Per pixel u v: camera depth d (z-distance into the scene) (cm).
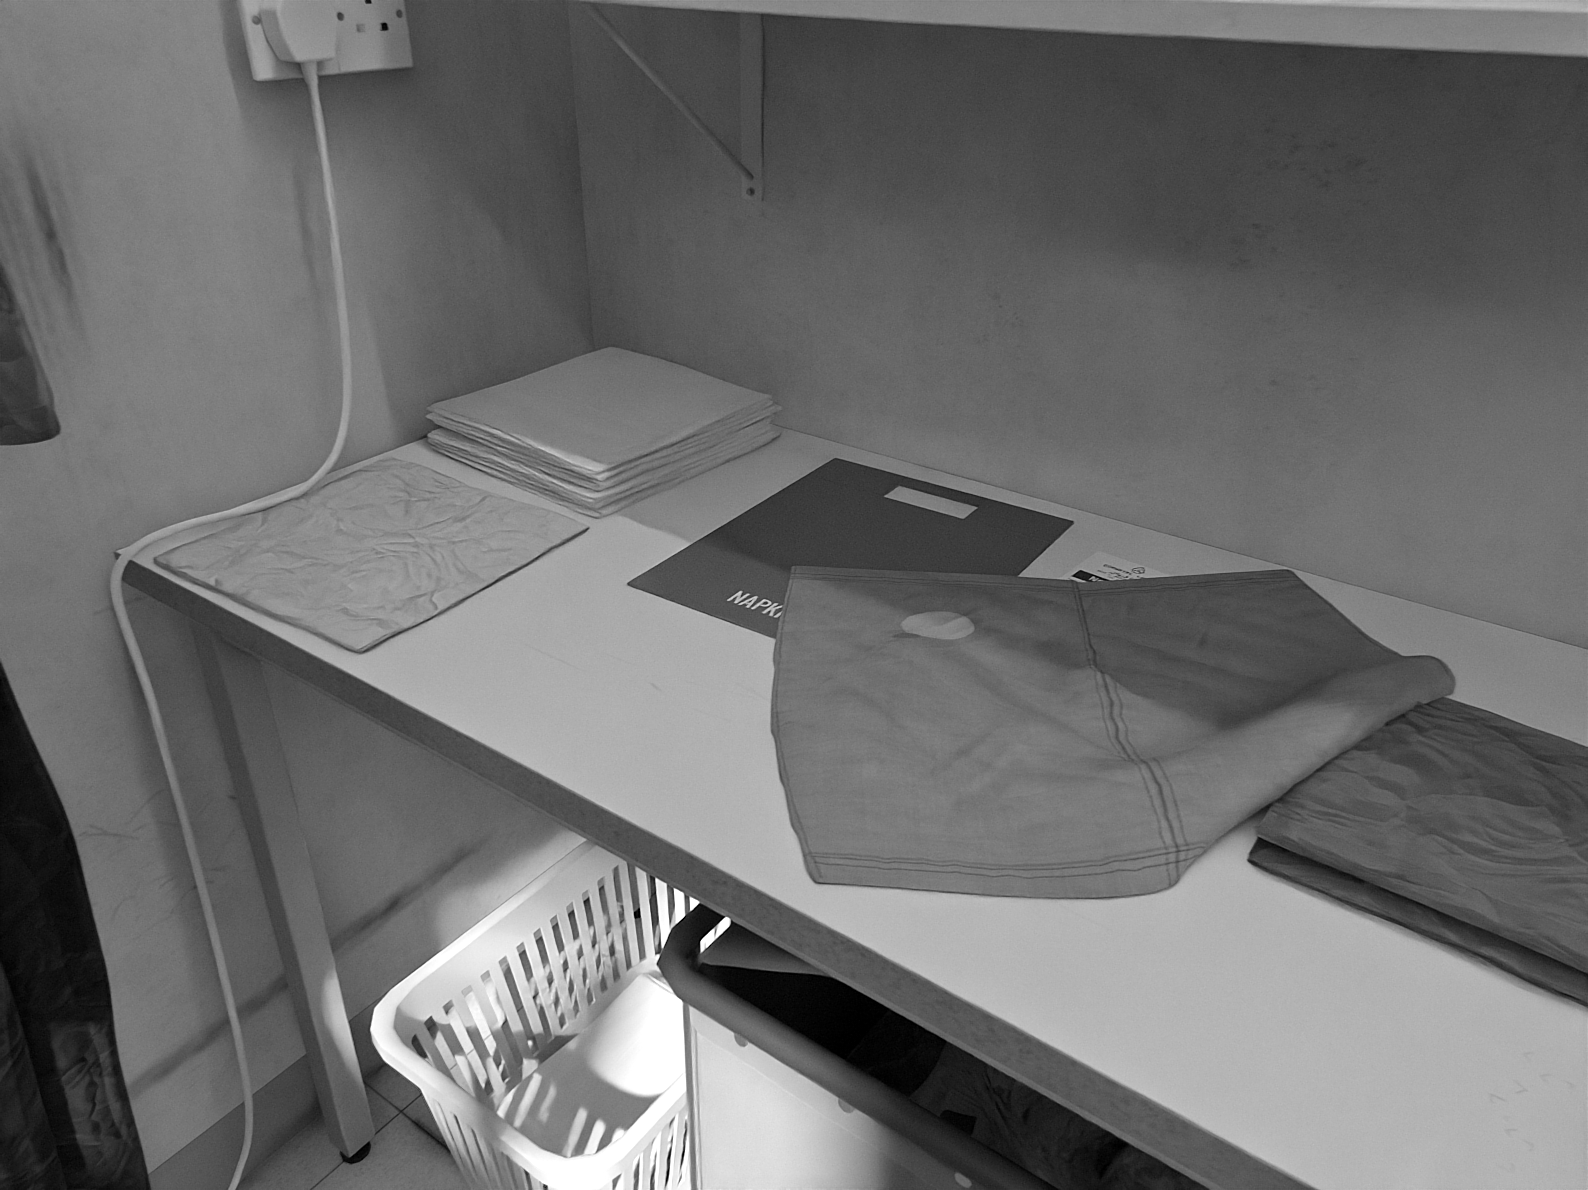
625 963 149.5
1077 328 99.7
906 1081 102.0
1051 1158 95.9
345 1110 126.4
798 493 104.9
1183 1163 51.8
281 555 92.7
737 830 66.3
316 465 110.0
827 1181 83.9
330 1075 123.0
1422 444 87.6
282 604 86.1
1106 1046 53.9
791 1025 103.5
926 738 71.3
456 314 117.9
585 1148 126.5
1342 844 62.5
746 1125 88.1
